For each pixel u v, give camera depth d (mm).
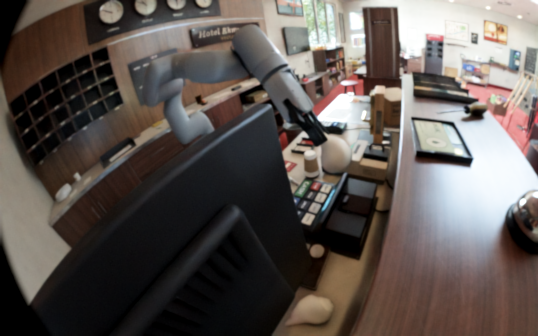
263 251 156
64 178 656
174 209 93
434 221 178
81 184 701
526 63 2933
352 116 1236
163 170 93
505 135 286
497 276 96
